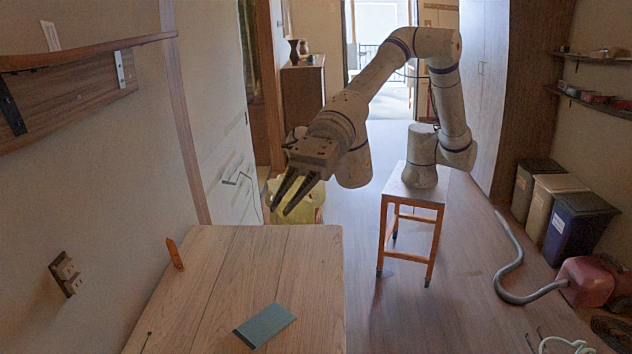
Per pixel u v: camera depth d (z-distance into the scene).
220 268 0.862
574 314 1.331
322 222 2.248
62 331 0.448
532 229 1.933
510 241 1.971
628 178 1.392
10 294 0.371
